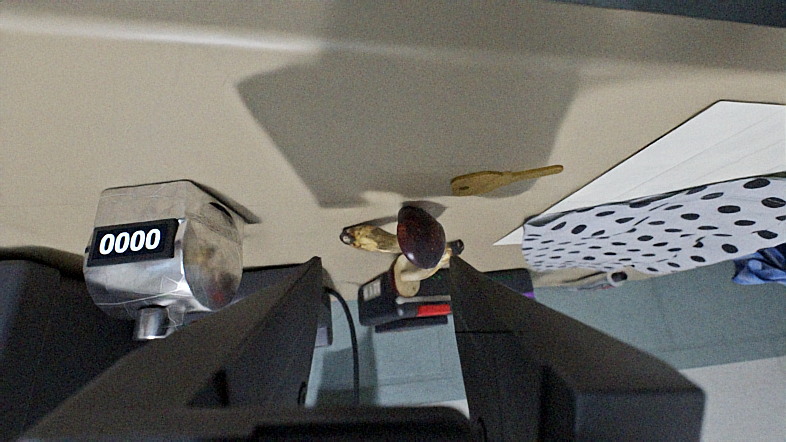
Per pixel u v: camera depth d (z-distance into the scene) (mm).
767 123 141
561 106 120
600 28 110
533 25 104
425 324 341
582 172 173
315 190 164
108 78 91
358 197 176
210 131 115
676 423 54
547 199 203
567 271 462
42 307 198
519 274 398
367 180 159
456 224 232
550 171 163
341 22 91
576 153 153
